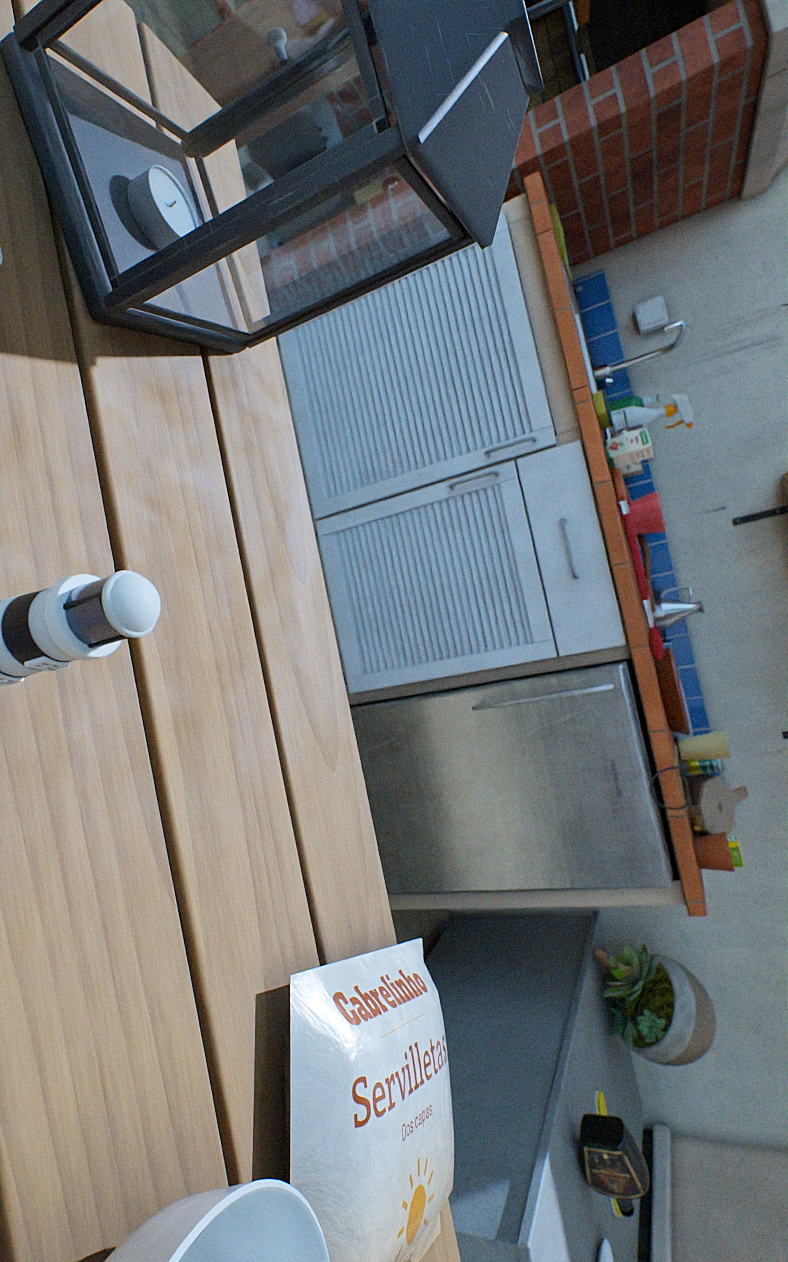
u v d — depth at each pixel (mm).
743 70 1440
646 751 1544
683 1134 2074
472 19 247
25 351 279
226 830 331
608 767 1519
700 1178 1914
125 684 291
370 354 1793
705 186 1828
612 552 1517
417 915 2162
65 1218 220
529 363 1600
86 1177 229
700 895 1465
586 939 1962
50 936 235
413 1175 345
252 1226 251
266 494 433
